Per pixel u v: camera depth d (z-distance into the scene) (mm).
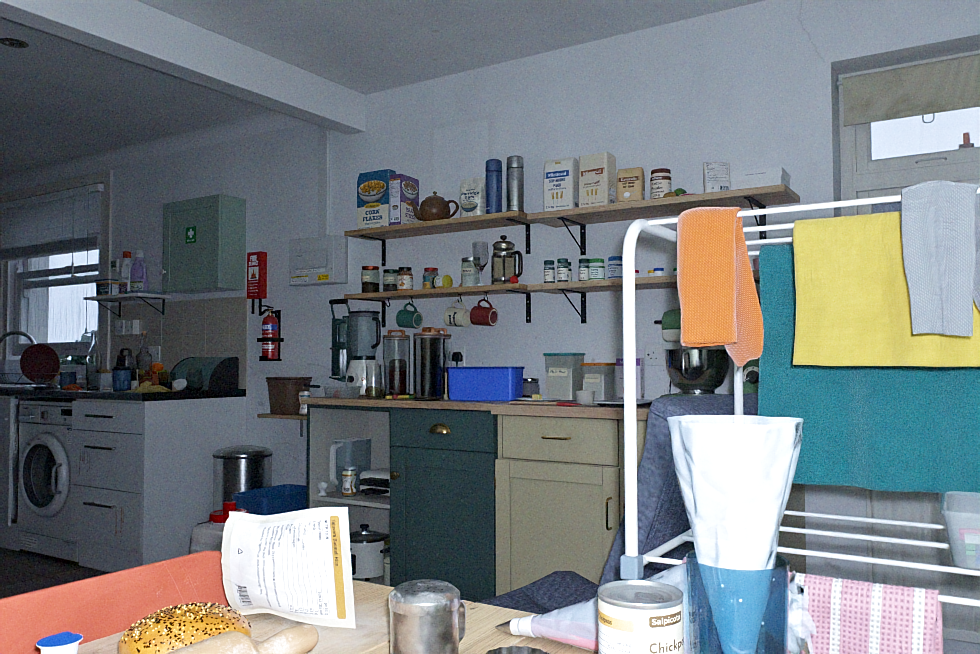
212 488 4164
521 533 2872
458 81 3675
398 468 3241
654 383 3127
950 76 2695
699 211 1021
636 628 661
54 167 5394
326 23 3131
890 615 877
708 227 1011
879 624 883
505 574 2893
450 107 3695
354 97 3906
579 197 3139
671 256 3106
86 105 4123
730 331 984
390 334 3537
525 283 3452
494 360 3524
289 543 938
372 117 3947
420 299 3753
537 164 3438
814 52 2847
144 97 4001
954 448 1201
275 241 4286
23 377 4779
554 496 2805
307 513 946
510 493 2901
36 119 4358
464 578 3063
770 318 1348
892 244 1021
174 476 3975
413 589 788
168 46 3031
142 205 4923
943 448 1214
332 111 3773
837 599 908
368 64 3566
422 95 3784
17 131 4583
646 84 3183
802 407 1309
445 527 3118
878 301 1038
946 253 872
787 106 2891
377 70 3640
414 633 768
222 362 4261
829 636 916
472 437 3054
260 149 4371
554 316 3371
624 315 1022
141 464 3854
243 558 954
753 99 2957
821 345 1059
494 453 3011
